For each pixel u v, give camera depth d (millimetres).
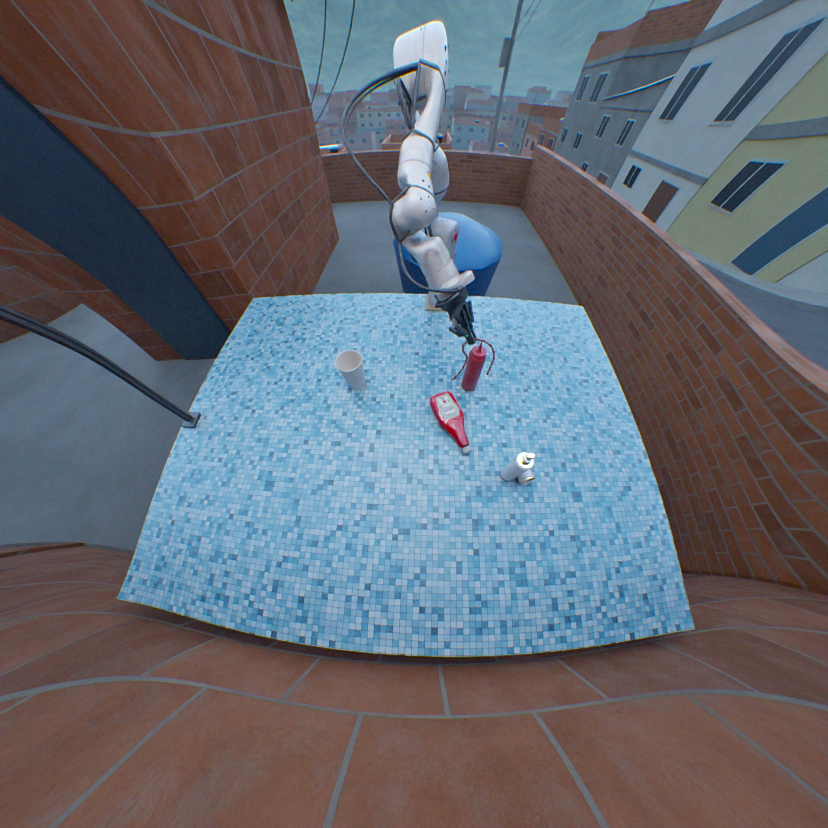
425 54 312
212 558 550
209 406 768
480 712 339
